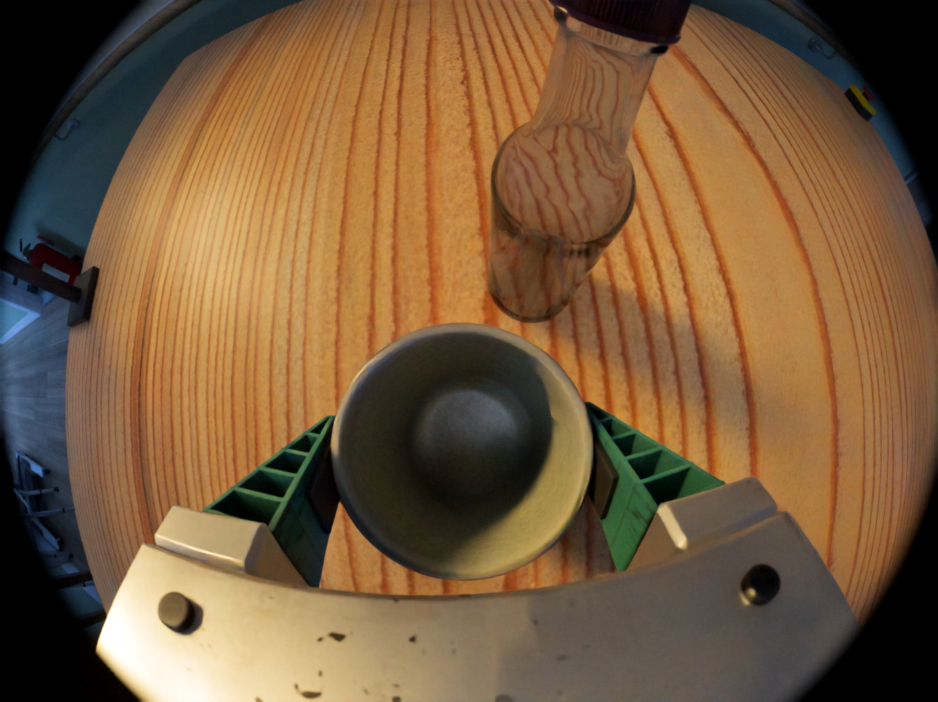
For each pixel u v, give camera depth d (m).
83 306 0.197
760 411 0.177
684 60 0.245
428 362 0.120
